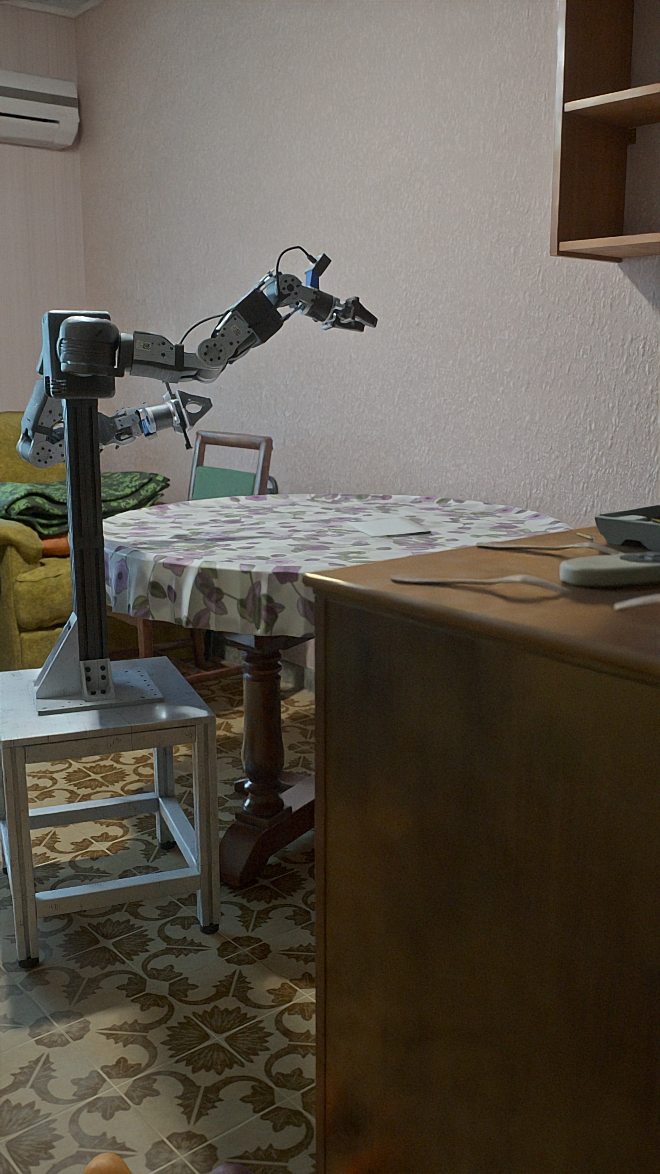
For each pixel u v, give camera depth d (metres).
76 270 4.555
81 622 2.108
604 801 0.885
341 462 3.434
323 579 1.126
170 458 4.242
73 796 2.818
